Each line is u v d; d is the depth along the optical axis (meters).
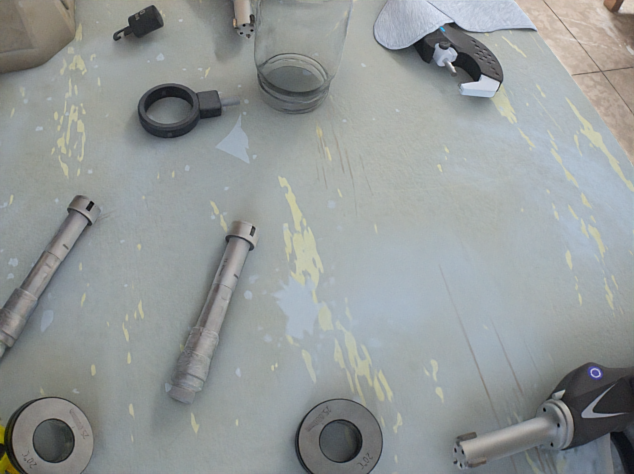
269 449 0.279
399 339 0.327
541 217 0.393
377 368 0.314
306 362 0.317
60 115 0.456
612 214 0.392
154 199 0.400
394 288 0.353
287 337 0.329
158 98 0.470
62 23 0.508
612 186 0.413
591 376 0.270
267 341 0.326
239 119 0.459
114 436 0.280
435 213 0.396
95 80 0.487
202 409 0.295
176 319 0.335
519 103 0.481
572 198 0.405
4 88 0.477
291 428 0.288
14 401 0.289
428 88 0.492
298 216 0.393
